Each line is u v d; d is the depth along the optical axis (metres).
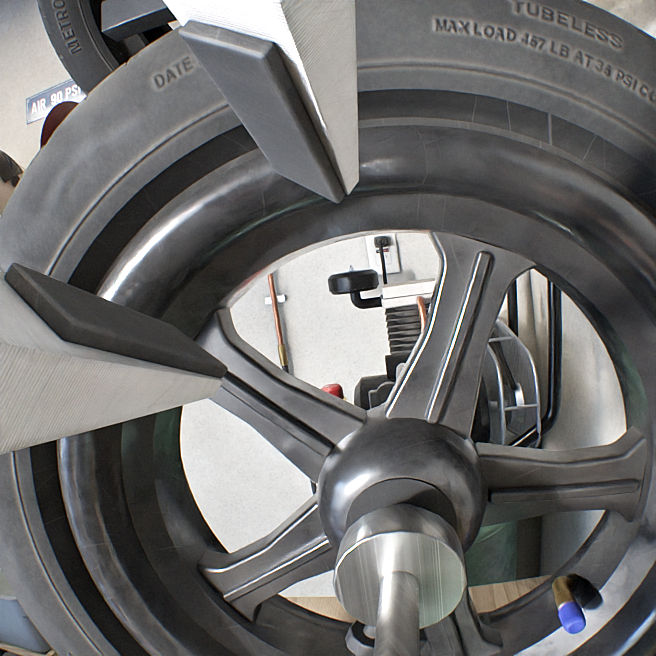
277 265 0.196
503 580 0.801
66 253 0.155
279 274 1.184
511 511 0.193
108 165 0.144
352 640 0.147
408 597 0.125
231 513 1.306
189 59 0.133
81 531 0.182
